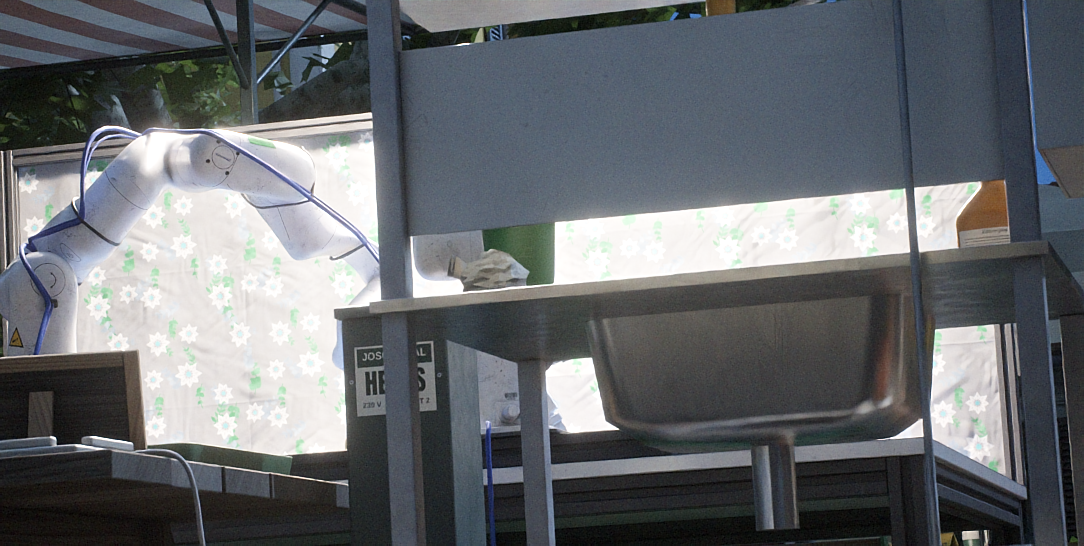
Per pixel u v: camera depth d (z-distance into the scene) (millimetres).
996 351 4942
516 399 3878
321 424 5278
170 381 5363
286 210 4259
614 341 2696
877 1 2509
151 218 5410
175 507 3063
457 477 3112
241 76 6125
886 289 2599
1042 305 2429
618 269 5175
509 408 3828
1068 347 2871
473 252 3909
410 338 2577
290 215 4261
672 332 2682
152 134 4232
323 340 5299
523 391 3010
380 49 2610
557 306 2590
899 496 3695
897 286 2582
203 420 5344
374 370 3134
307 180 4207
